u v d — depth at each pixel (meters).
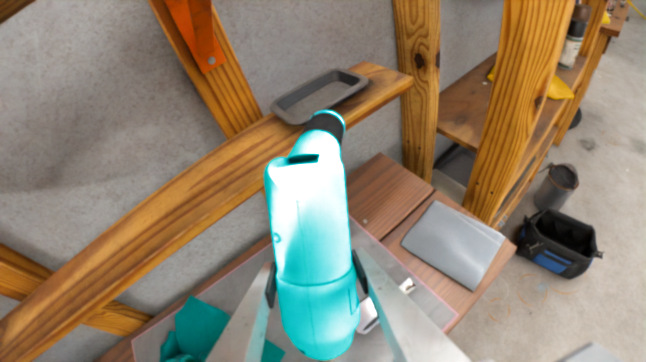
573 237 0.993
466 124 0.576
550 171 1.101
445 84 0.688
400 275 0.390
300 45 0.377
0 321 0.218
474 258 0.364
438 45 0.434
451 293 0.349
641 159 1.163
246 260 0.476
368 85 0.354
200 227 0.264
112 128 0.272
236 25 0.304
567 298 0.887
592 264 0.931
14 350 0.183
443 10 0.518
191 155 0.366
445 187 0.755
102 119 0.258
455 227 0.410
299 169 0.112
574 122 1.534
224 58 0.282
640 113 1.399
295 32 0.360
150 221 0.277
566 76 0.614
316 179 0.108
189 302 0.435
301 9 0.343
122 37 0.228
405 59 0.495
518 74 0.312
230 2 0.282
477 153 0.482
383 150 0.667
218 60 0.279
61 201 0.263
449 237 0.391
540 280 0.991
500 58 0.323
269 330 0.376
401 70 0.526
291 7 0.333
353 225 0.474
